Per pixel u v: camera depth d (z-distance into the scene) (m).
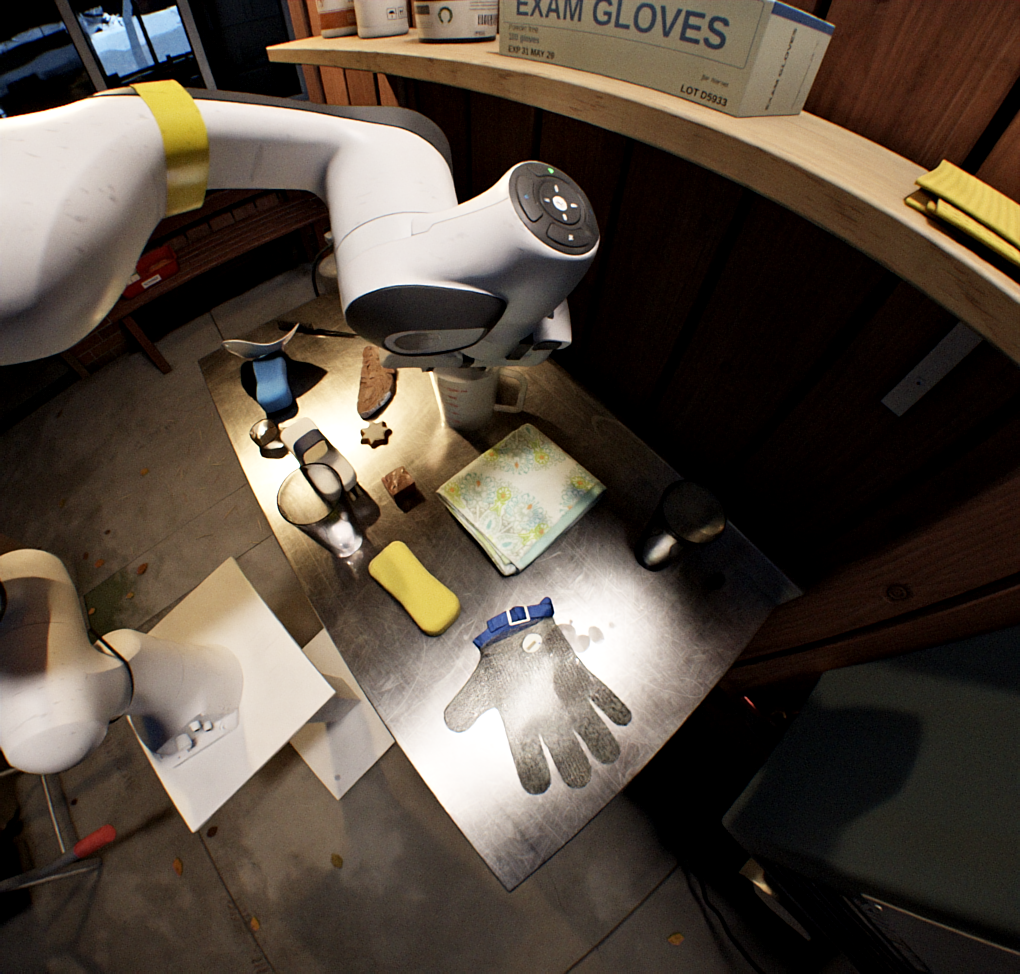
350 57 0.363
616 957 0.827
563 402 0.738
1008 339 0.114
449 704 0.490
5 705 0.231
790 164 0.155
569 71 0.234
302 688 0.597
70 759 0.255
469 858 0.992
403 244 0.223
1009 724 0.198
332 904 0.905
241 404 0.755
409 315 0.239
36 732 0.233
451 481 0.616
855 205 0.142
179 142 0.155
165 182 0.167
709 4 0.153
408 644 0.533
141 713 0.414
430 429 0.718
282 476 0.669
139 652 0.404
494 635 0.531
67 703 0.265
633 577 0.580
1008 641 0.251
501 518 0.589
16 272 0.107
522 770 0.452
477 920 0.897
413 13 0.471
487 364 0.481
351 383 0.777
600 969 0.811
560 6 0.212
